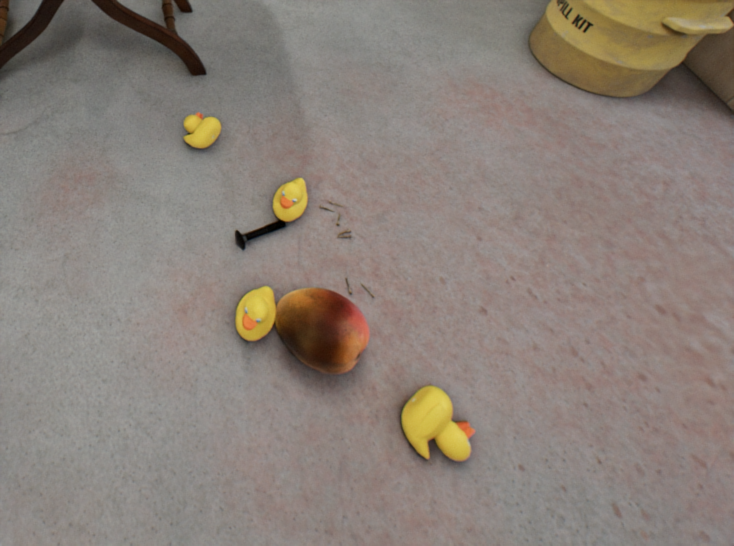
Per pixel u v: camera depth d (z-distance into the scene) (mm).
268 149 1176
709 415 780
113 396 851
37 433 822
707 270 927
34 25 1165
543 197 1047
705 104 1181
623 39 1115
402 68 1325
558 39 1238
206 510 742
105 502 756
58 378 876
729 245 955
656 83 1234
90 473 782
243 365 870
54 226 1077
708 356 834
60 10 1594
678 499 716
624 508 714
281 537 717
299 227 1038
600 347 853
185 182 1130
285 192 1013
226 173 1139
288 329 832
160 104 1295
